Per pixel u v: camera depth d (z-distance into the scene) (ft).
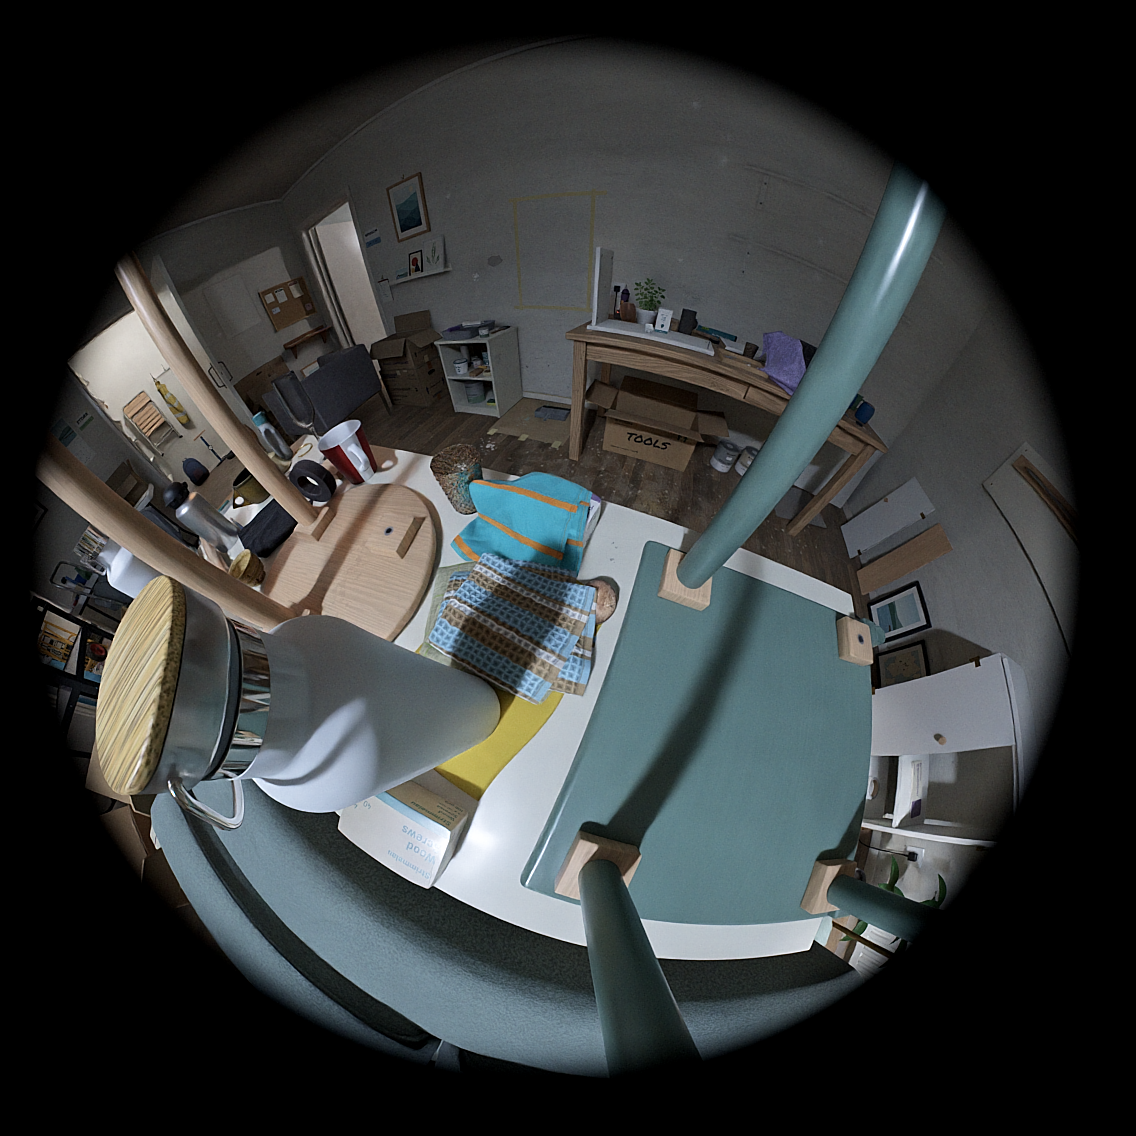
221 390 3.207
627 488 4.780
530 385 6.508
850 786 0.452
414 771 0.268
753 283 2.678
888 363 2.188
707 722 0.674
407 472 1.407
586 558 1.084
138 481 2.039
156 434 3.665
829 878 0.255
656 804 0.554
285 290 3.946
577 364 3.539
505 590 0.915
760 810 0.493
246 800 0.406
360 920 0.276
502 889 0.450
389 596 0.912
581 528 0.949
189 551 0.361
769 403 2.761
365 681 0.210
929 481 2.196
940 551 1.896
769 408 2.814
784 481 0.420
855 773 0.472
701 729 0.664
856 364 0.202
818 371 0.258
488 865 0.496
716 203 1.812
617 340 2.945
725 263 2.625
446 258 3.912
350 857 0.473
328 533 1.085
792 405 0.333
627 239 2.907
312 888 0.296
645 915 0.353
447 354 5.236
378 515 1.135
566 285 4.038
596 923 0.225
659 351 2.852
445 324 5.517
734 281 2.815
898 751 1.290
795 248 1.807
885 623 2.783
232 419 0.525
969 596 1.280
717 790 0.554
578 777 0.611
